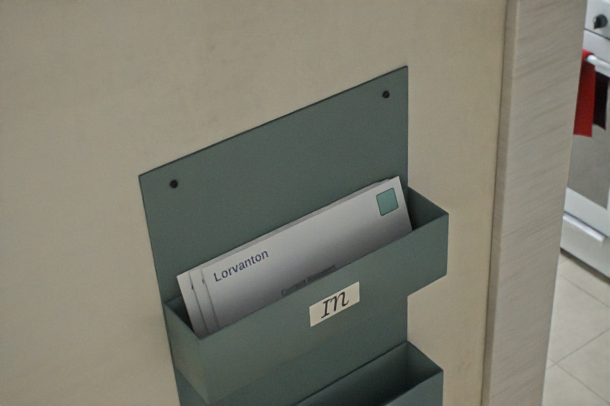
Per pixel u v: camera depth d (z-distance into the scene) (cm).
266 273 95.8
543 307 130.5
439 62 100.1
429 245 101.0
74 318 87.0
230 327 89.0
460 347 126.2
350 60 92.8
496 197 115.5
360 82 94.8
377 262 97.3
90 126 79.2
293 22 86.7
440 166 107.6
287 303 92.1
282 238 96.3
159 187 85.6
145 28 78.2
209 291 92.8
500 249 118.7
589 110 280.3
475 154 110.3
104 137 80.5
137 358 93.7
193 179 87.4
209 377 90.3
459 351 126.5
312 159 95.0
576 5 106.2
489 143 110.9
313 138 93.9
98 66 77.2
